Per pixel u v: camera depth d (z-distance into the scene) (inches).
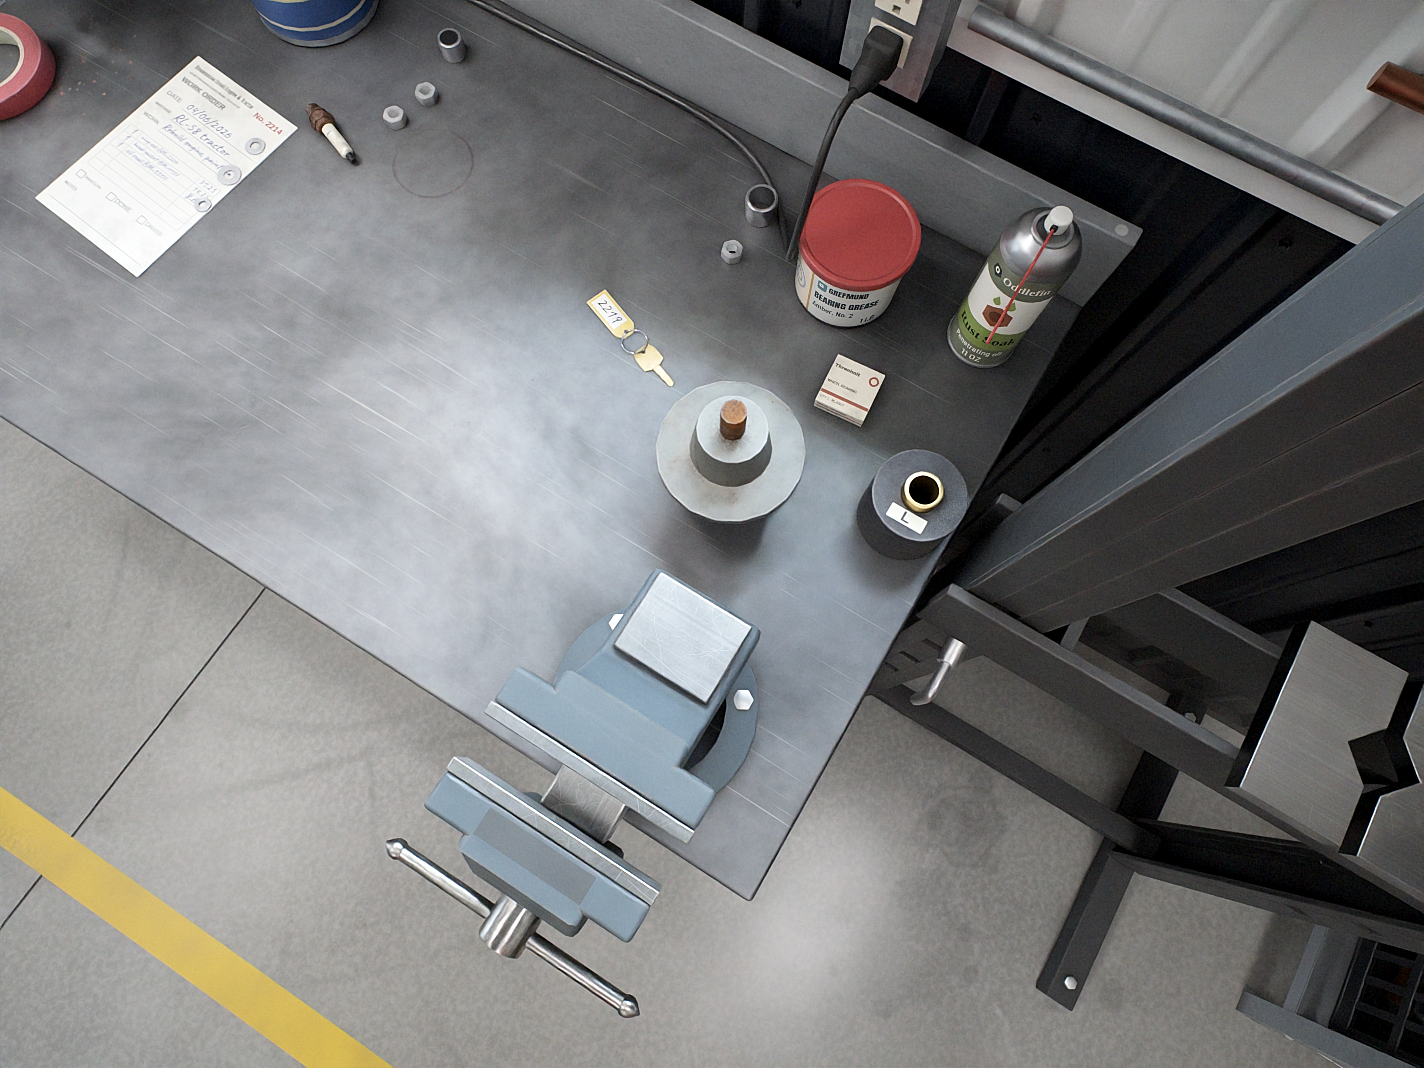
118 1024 56.85
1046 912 59.31
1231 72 23.00
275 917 58.61
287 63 34.08
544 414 30.39
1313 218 24.53
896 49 24.37
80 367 30.61
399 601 28.59
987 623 27.29
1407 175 22.96
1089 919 57.41
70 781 60.73
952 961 58.43
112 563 64.80
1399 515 34.53
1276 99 23.07
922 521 26.65
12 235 31.93
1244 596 46.55
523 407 30.45
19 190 32.42
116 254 31.74
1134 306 32.27
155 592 64.27
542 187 32.79
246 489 29.52
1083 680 26.98
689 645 23.53
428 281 31.69
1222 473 14.83
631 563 29.02
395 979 57.71
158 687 62.47
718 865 26.58
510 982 57.74
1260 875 46.66
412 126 33.41
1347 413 12.11
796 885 59.54
